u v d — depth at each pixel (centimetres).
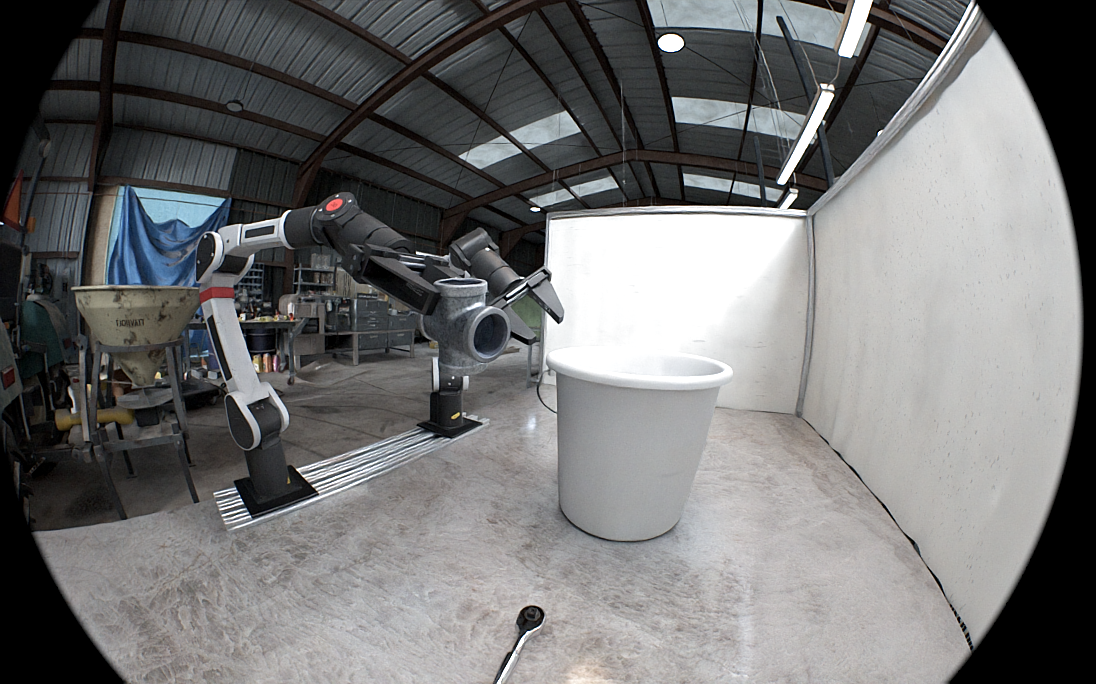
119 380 142.5
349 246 26.0
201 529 23.2
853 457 49.5
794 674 10.9
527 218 1207.1
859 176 49.0
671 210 112.4
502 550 38.1
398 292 28.1
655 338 120.2
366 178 712.4
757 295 100.6
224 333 33.9
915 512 21.1
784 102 344.0
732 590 26.7
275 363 392.0
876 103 213.0
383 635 20.3
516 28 338.6
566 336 137.6
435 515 44.7
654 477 37.2
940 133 15.8
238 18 154.3
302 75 320.5
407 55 354.3
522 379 502.8
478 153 703.3
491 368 577.5
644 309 121.5
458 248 54.4
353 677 13.8
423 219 929.2
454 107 513.9
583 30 324.0
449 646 20.9
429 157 680.5
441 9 279.4
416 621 23.4
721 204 919.7
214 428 179.1
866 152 40.7
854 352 58.1
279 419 39.4
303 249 597.5
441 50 332.6
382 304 550.9
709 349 110.3
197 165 333.5
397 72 368.7
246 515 29.3
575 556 37.3
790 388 94.9
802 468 54.6
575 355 58.3
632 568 34.1
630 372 61.5
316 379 384.1
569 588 31.0
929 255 27.0
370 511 42.4
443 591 28.9
